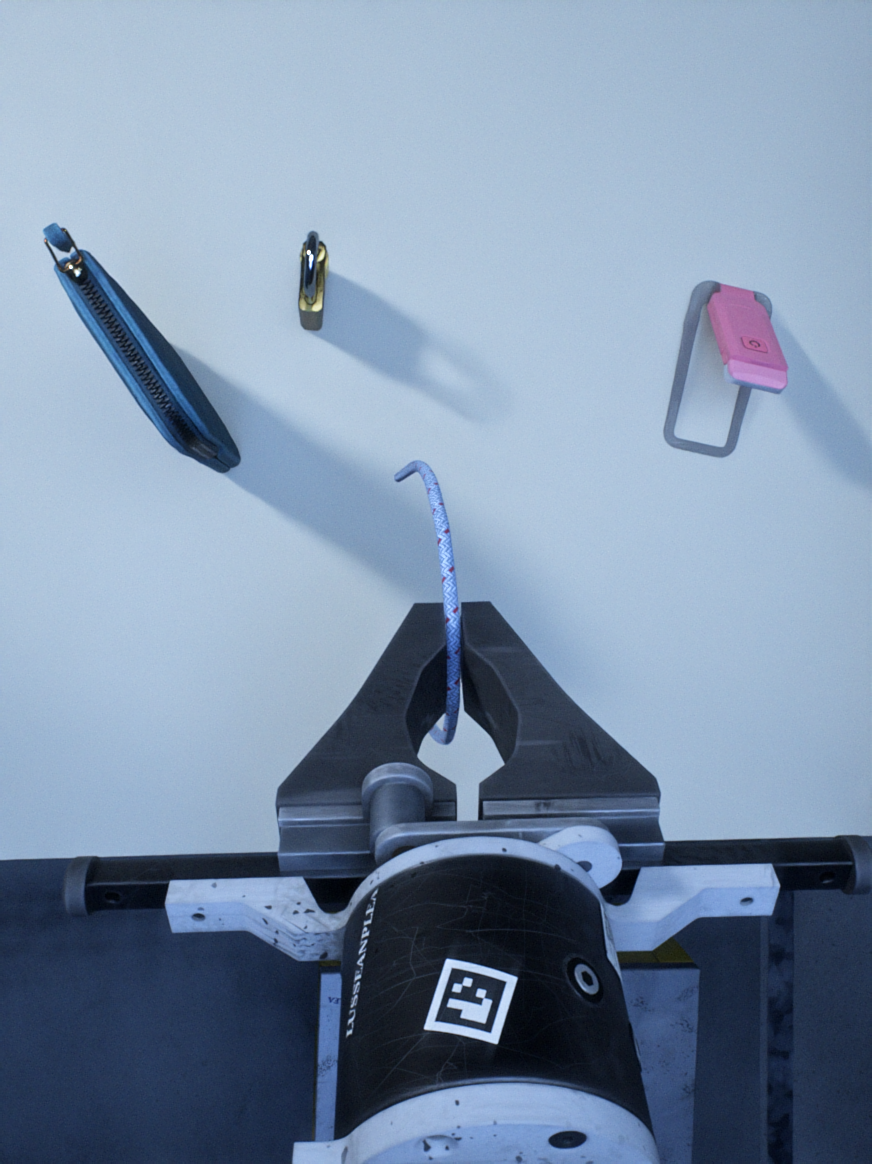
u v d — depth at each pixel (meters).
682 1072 0.924
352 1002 0.178
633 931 0.203
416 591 0.613
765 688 0.641
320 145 0.597
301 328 0.600
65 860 1.318
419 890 0.184
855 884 0.214
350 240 0.601
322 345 0.601
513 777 0.225
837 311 0.636
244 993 1.351
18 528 0.586
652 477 0.627
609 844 0.195
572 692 0.627
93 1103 1.334
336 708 0.611
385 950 0.178
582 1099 0.151
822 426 0.638
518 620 0.621
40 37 0.577
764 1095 1.439
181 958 1.340
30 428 0.585
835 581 0.643
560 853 0.195
